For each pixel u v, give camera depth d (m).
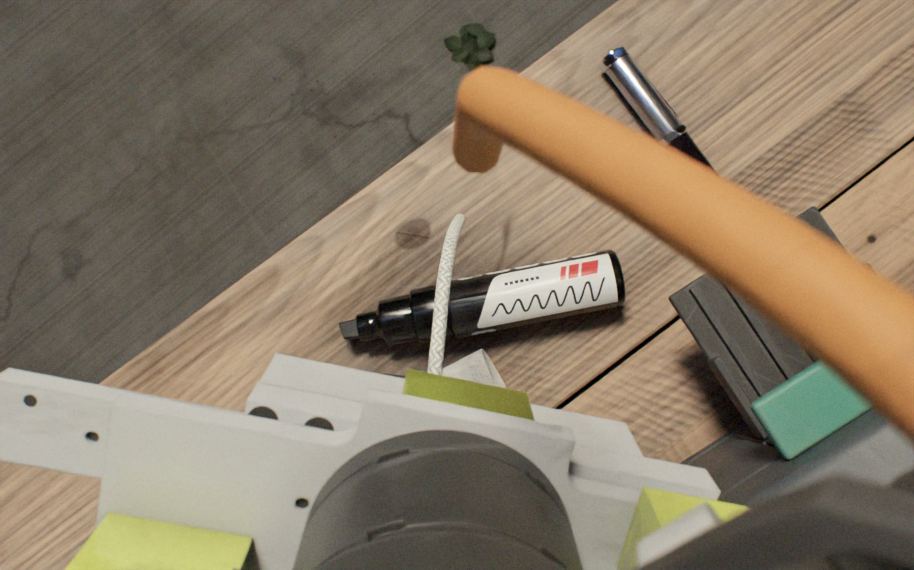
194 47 1.343
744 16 0.375
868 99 0.367
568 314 0.343
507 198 0.368
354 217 0.370
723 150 0.367
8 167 1.330
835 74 0.369
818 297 0.054
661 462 0.180
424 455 0.144
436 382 0.168
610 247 0.364
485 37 1.306
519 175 0.370
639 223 0.069
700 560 0.054
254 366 0.364
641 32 0.376
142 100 1.335
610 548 0.164
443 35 1.327
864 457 0.237
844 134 0.366
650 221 0.067
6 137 1.336
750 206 0.060
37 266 1.306
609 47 0.376
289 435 0.154
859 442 0.239
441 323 0.254
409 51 1.326
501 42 1.321
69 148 1.329
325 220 0.371
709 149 0.367
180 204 1.309
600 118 0.075
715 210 0.061
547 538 0.131
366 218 0.370
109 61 1.346
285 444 0.153
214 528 0.158
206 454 0.153
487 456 0.147
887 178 0.362
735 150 0.367
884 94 0.367
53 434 0.172
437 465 0.140
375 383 0.188
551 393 0.356
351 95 1.320
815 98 0.368
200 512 0.157
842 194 0.369
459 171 0.371
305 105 1.322
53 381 0.172
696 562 0.054
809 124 0.367
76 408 0.170
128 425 0.151
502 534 0.124
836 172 0.364
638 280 0.361
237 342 0.365
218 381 0.363
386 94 1.318
